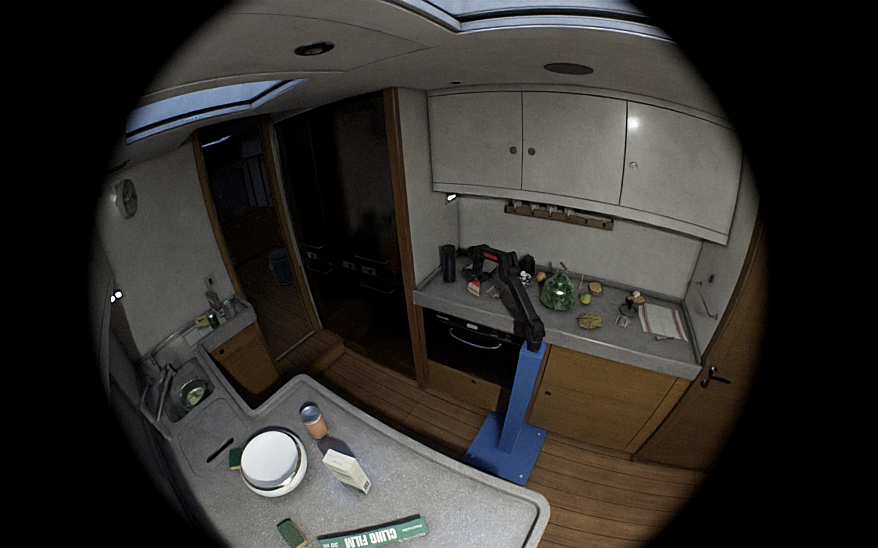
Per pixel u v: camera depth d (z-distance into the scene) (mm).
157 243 1192
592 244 1568
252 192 4362
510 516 611
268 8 218
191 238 1404
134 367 1063
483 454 1620
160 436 749
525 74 864
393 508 664
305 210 1907
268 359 1790
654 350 1081
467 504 664
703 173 786
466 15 422
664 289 1394
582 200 1198
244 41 294
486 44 531
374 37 448
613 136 977
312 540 547
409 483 739
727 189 731
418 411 1981
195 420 875
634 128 902
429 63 731
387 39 472
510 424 1442
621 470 1308
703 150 740
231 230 3801
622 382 1193
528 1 344
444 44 523
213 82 416
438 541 566
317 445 855
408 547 551
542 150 1193
